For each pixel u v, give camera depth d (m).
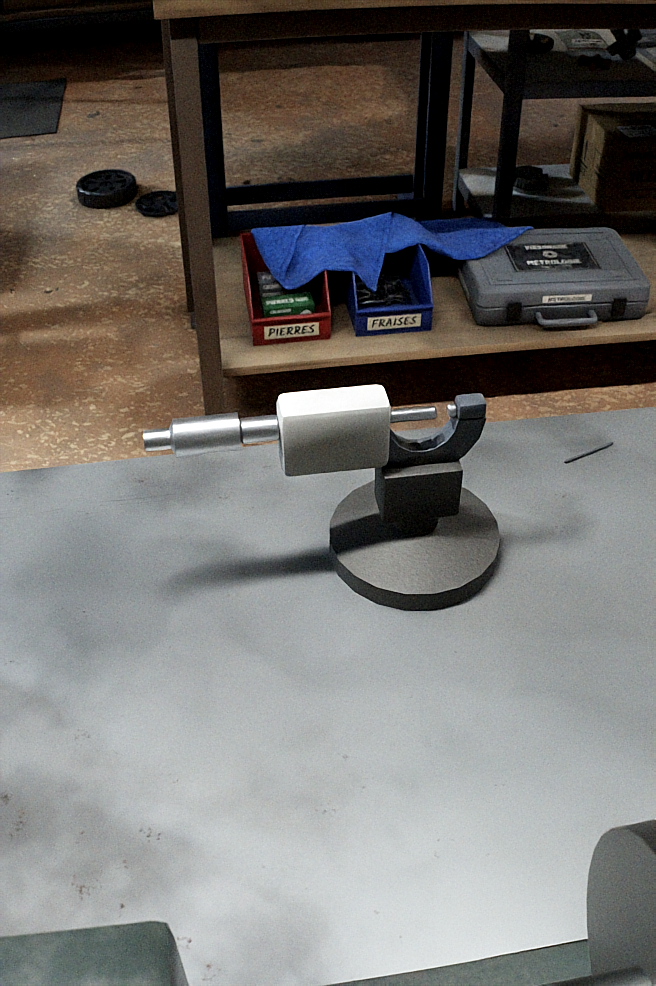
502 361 2.262
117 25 4.153
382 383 2.194
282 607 0.507
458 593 0.505
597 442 0.607
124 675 0.474
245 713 0.459
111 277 2.528
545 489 0.575
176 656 0.483
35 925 0.380
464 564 0.511
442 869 0.402
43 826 0.413
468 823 0.418
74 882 0.394
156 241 2.670
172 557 0.532
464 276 2.059
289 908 0.389
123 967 0.201
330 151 3.116
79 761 0.437
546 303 1.971
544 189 2.635
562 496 0.571
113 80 3.623
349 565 0.512
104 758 0.439
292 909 0.389
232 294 2.080
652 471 0.588
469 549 0.517
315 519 0.555
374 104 3.425
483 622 0.501
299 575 0.523
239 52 3.850
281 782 0.432
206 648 0.487
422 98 2.482
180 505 0.562
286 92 3.510
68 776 0.432
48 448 2.020
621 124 2.501
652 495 0.572
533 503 0.566
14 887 0.392
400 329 1.970
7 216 2.791
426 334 1.973
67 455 2.004
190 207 1.606
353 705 0.463
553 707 0.463
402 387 2.184
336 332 1.975
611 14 1.510
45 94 3.514
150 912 0.386
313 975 0.369
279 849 0.408
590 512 0.561
